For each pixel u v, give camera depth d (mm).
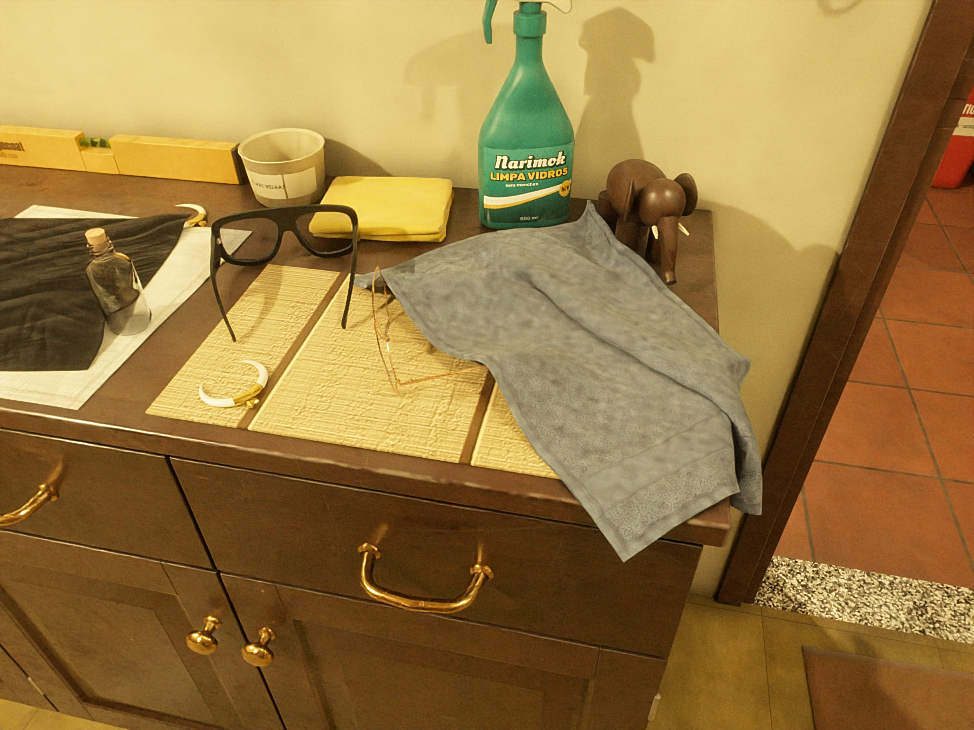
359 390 605
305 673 804
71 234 813
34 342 660
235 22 835
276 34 834
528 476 534
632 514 504
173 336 669
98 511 672
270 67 861
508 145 747
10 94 964
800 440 1039
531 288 687
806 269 879
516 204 789
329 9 802
